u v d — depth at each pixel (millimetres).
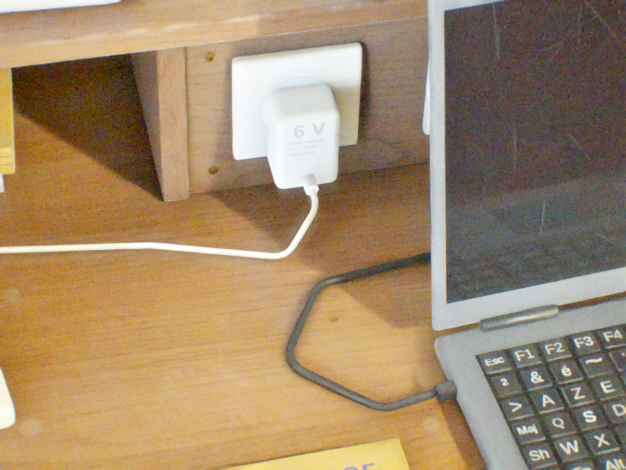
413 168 1228
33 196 1202
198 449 1055
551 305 1111
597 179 1073
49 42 1071
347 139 1188
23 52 1071
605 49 1027
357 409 1078
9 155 1163
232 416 1073
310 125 1125
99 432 1062
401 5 1108
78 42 1075
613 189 1080
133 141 1242
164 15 1089
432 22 988
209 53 1122
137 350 1108
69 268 1156
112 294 1140
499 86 1020
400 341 1117
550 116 1040
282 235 1180
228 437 1061
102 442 1057
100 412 1073
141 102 1261
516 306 1105
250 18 1091
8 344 1109
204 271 1156
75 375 1093
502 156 1045
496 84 1019
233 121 1159
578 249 1096
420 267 1162
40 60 1078
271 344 1113
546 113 1038
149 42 1086
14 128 1249
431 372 1100
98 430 1063
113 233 1179
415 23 1141
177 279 1151
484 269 1083
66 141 1241
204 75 1134
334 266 1161
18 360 1100
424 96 1188
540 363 1085
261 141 1173
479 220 1064
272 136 1143
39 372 1094
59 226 1182
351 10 1103
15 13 1088
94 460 1048
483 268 1083
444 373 1099
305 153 1140
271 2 1100
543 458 1033
